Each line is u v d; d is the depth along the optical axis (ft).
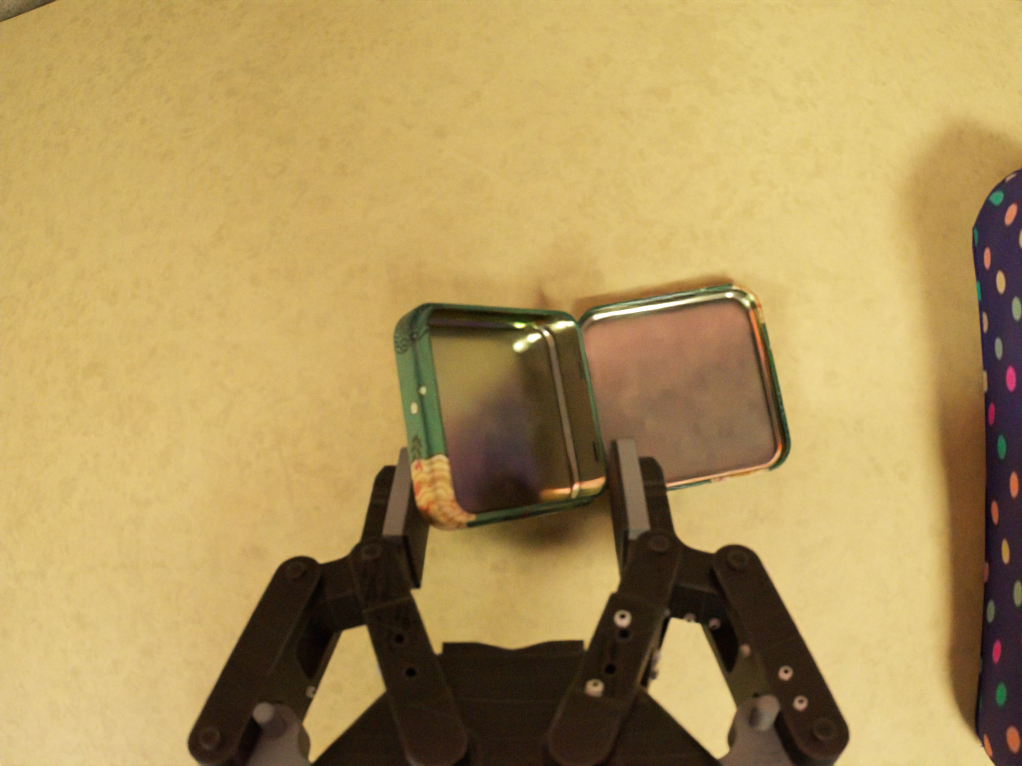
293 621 0.504
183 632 0.721
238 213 0.803
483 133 0.816
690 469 0.742
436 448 0.596
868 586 0.722
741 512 0.739
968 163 0.809
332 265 0.790
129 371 0.772
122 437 0.759
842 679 0.705
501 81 0.828
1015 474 0.631
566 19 0.844
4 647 0.715
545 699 0.449
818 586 0.723
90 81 0.846
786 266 0.784
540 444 0.728
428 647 0.465
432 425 0.600
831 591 0.722
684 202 0.798
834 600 0.720
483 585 0.729
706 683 0.708
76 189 0.816
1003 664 0.617
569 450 0.750
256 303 0.784
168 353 0.775
